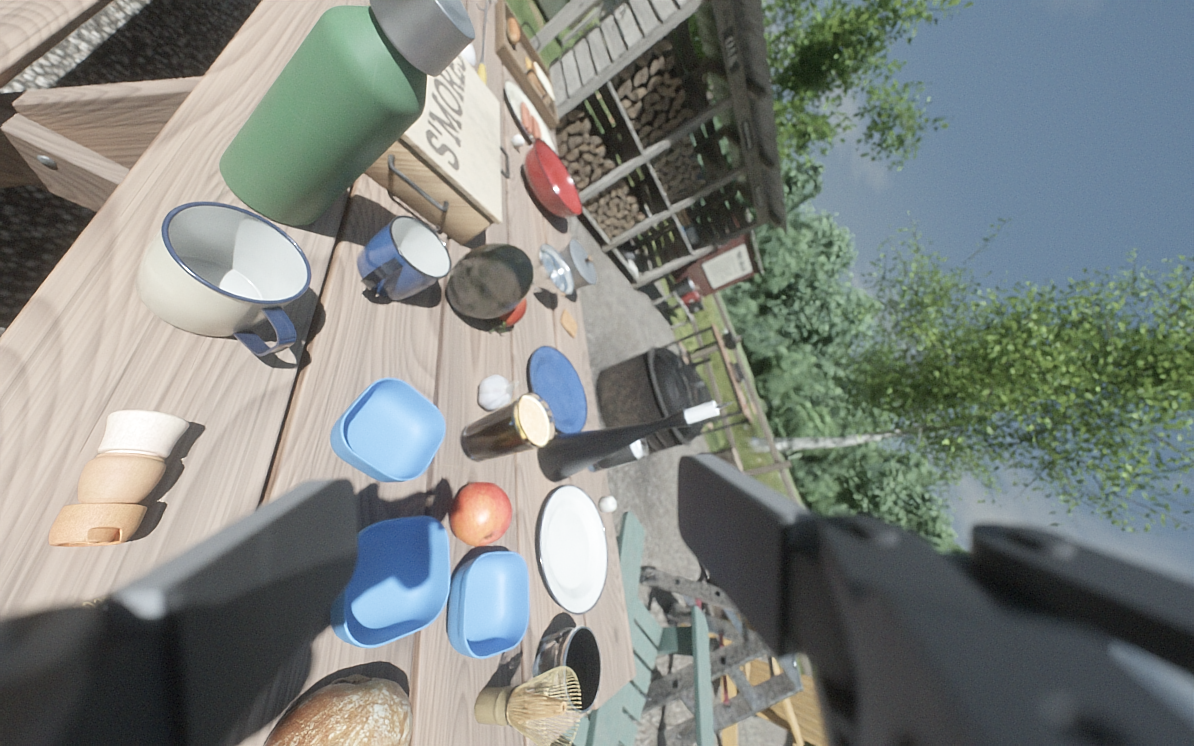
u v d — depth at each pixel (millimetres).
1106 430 6064
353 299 426
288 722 247
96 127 501
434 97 563
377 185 523
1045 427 6458
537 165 933
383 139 332
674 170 3515
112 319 256
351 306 420
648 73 2758
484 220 605
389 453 392
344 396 377
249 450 296
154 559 235
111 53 898
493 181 635
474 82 716
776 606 53
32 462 210
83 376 237
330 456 346
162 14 1031
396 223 443
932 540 30949
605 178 3445
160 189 306
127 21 951
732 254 5378
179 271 243
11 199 687
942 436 8263
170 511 248
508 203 876
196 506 259
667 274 5593
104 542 212
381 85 291
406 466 394
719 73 3142
